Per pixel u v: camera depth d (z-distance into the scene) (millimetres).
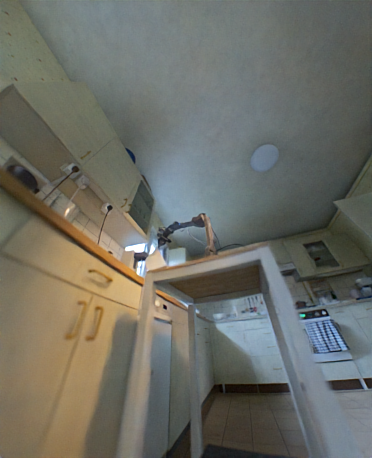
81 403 342
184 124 1591
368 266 2192
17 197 318
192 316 802
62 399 308
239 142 1744
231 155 1875
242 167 2004
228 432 874
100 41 1055
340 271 2282
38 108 626
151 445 514
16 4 836
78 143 843
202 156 1888
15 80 785
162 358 772
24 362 268
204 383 1324
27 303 302
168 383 757
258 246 455
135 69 1209
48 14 919
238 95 1376
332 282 2390
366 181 1950
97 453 335
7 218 302
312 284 2491
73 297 412
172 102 1424
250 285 728
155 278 550
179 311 1188
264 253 432
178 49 1117
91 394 374
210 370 1640
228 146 1785
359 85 1252
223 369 1768
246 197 2412
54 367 314
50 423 273
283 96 1365
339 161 1888
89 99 1007
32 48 914
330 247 2502
